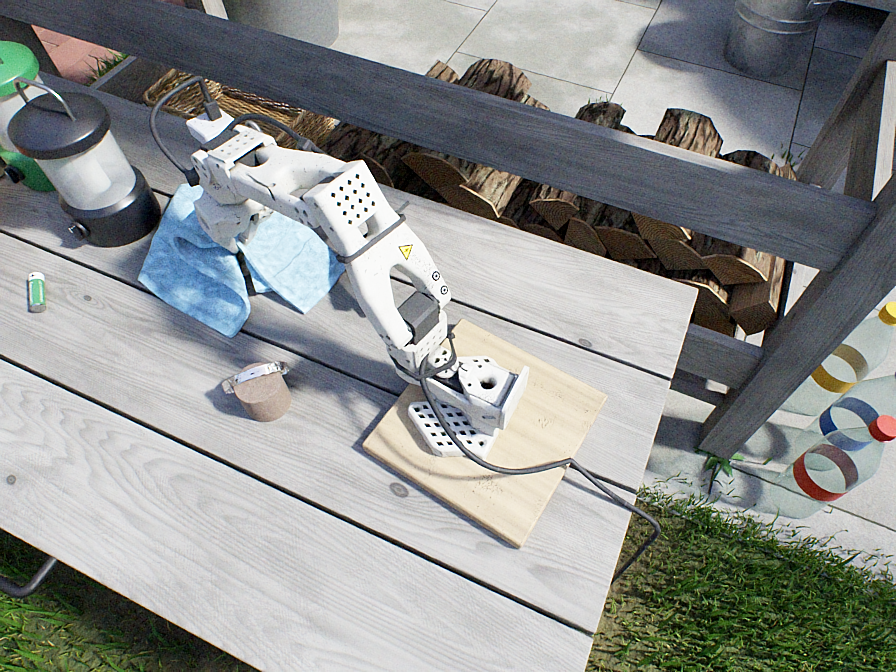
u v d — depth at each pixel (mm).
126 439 590
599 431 602
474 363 541
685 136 1060
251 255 671
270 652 491
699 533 1067
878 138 829
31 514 549
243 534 542
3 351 643
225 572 524
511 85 1177
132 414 605
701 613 995
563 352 652
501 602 514
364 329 665
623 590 1013
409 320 496
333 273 696
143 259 715
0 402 610
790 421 1187
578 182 798
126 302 680
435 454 569
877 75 953
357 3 2003
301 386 625
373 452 571
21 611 982
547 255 727
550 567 530
